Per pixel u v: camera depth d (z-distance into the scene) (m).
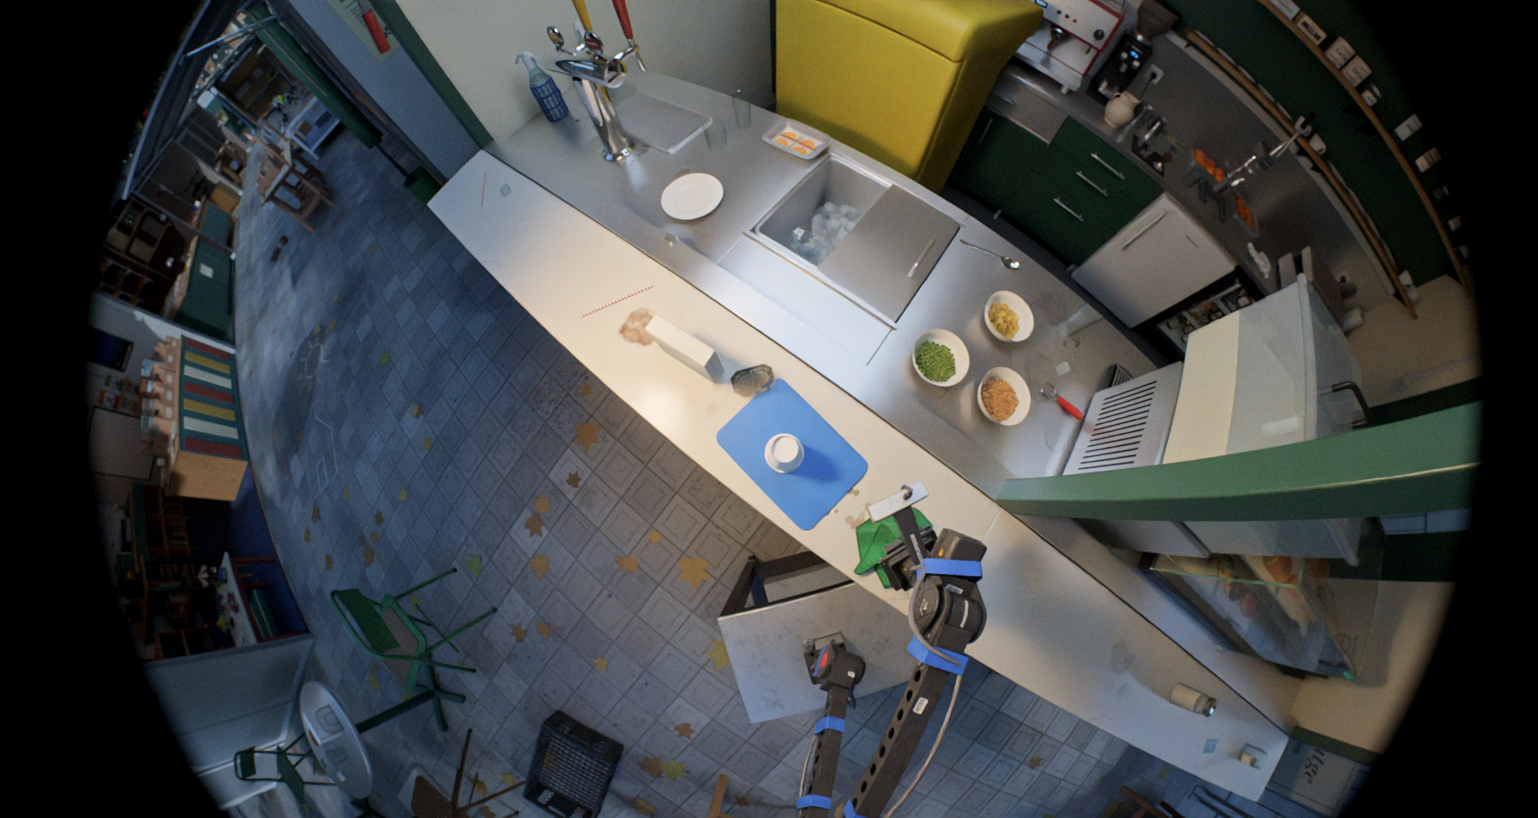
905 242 0.931
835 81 1.199
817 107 1.376
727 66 1.772
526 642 1.454
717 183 0.975
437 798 0.806
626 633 1.492
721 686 1.434
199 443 1.127
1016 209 1.882
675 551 1.598
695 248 0.936
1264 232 1.095
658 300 0.842
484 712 1.322
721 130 1.061
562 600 1.522
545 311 0.840
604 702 1.391
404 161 2.427
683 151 1.037
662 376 0.794
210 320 1.781
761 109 1.090
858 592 0.822
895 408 0.762
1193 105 1.022
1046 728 1.311
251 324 2.022
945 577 0.434
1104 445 0.669
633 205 0.980
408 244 2.111
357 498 1.608
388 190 2.325
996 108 1.472
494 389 1.795
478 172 0.997
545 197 0.942
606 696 1.400
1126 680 0.589
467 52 0.751
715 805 1.118
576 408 1.768
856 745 1.346
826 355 0.792
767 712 0.742
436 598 1.482
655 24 1.241
